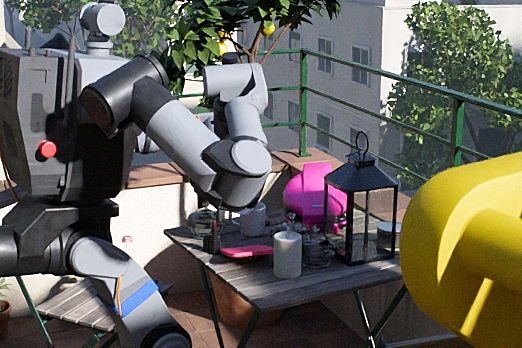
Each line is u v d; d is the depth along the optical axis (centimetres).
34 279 341.8
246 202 154.6
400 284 293.9
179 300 361.1
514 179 85.1
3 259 168.1
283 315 342.5
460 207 81.4
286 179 375.0
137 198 350.2
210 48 279.8
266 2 283.7
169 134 150.7
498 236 78.7
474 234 80.9
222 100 168.6
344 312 338.9
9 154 172.9
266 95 165.4
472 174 84.9
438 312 85.3
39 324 240.9
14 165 171.8
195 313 348.5
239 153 148.3
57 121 163.9
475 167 87.3
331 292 194.2
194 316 345.7
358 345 319.9
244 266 209.9
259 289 195.6
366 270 206.4
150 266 360.5
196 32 280.3
